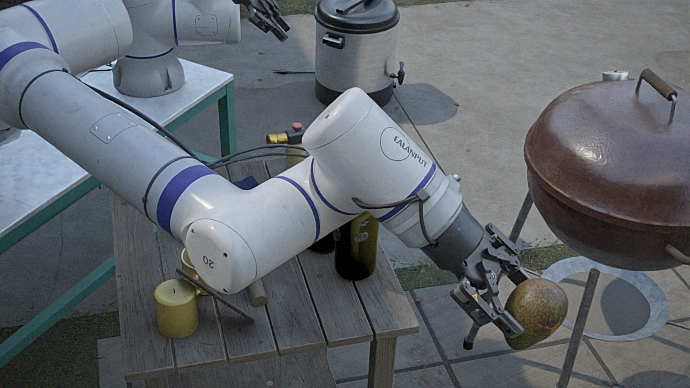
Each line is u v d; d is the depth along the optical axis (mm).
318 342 1542
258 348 1525
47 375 2281
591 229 1753
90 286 2267
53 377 2276
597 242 1765
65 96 1217
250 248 1029
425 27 4117
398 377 2314
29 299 2514
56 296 2528
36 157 2167
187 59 3774
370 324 1597
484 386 2298
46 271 2616
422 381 2305
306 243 1103
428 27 4118
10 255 2671
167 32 2347
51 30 1361
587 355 2401
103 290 2555
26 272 2609
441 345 2415
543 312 1085
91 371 2298
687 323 2518
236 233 1025
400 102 3522
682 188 1665
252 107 3453
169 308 1496
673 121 1751
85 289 2253
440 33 4068
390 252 2739
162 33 2347
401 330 1578
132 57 2380
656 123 1743
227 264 1021
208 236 1024
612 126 1742
